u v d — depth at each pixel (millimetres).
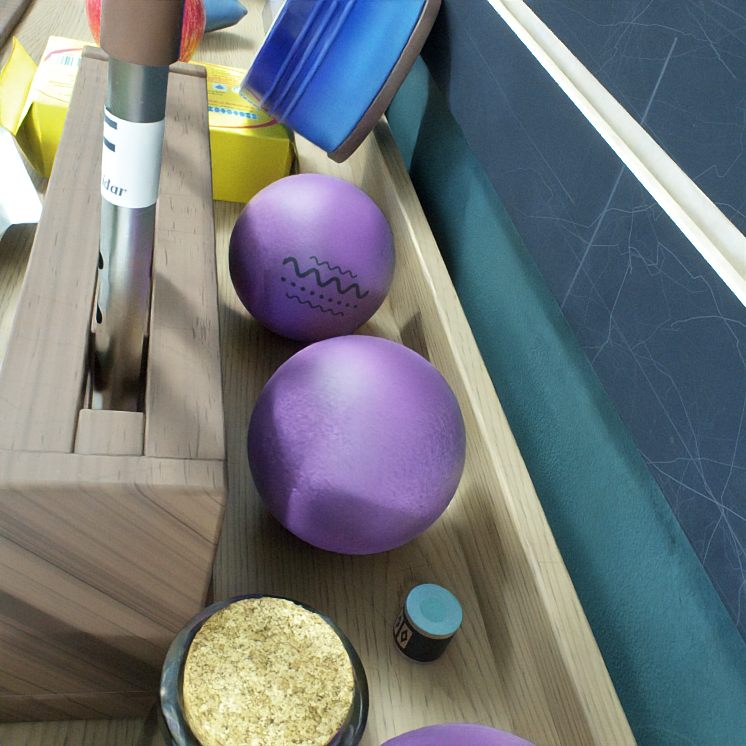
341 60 458
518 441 389
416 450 290
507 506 318
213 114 519
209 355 237
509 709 304
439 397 304
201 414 218
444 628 298
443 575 344
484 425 350
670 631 270
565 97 335
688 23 260
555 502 350
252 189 539
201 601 227
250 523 341
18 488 185
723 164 238
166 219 288
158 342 236
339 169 621
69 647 232
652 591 281
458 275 482
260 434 305
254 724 189
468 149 485
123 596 219
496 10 414
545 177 346
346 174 617
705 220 264
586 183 313
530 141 363
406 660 309
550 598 285
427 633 296
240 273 403
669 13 270
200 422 216
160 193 301
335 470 285
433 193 539
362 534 296
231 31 800
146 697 258
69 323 233
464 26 457
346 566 336
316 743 190
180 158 326
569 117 330
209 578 221
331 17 449
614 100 300
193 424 214
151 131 182
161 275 262
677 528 271
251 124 522
